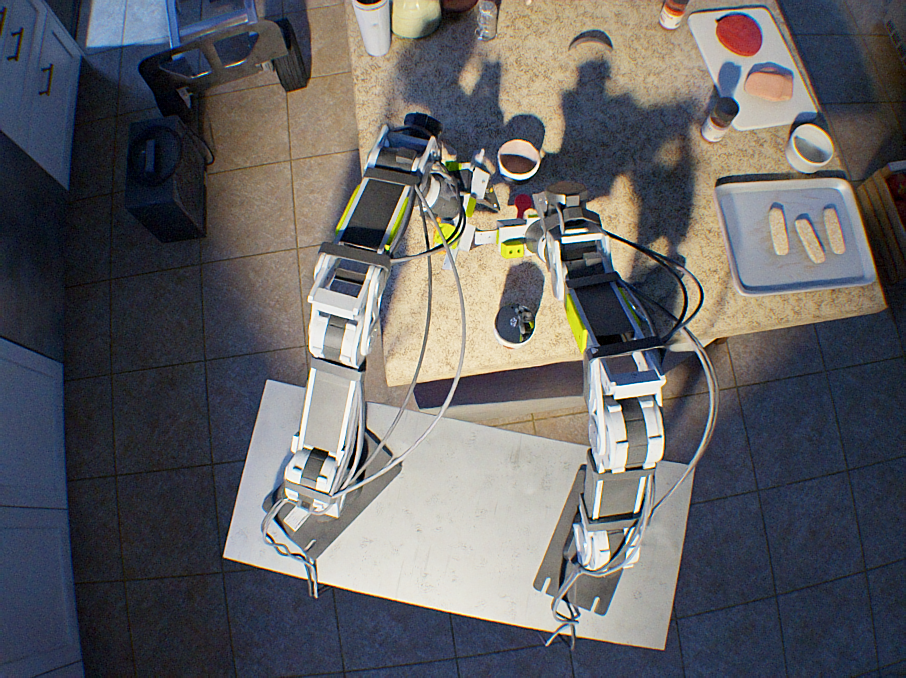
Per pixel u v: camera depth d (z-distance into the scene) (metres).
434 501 1.097
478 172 1.073
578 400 1.920
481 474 1.107
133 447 2.026
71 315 2.135
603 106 1.268
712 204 1.216
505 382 1.455
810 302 1.167
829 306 1.165
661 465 1.107
